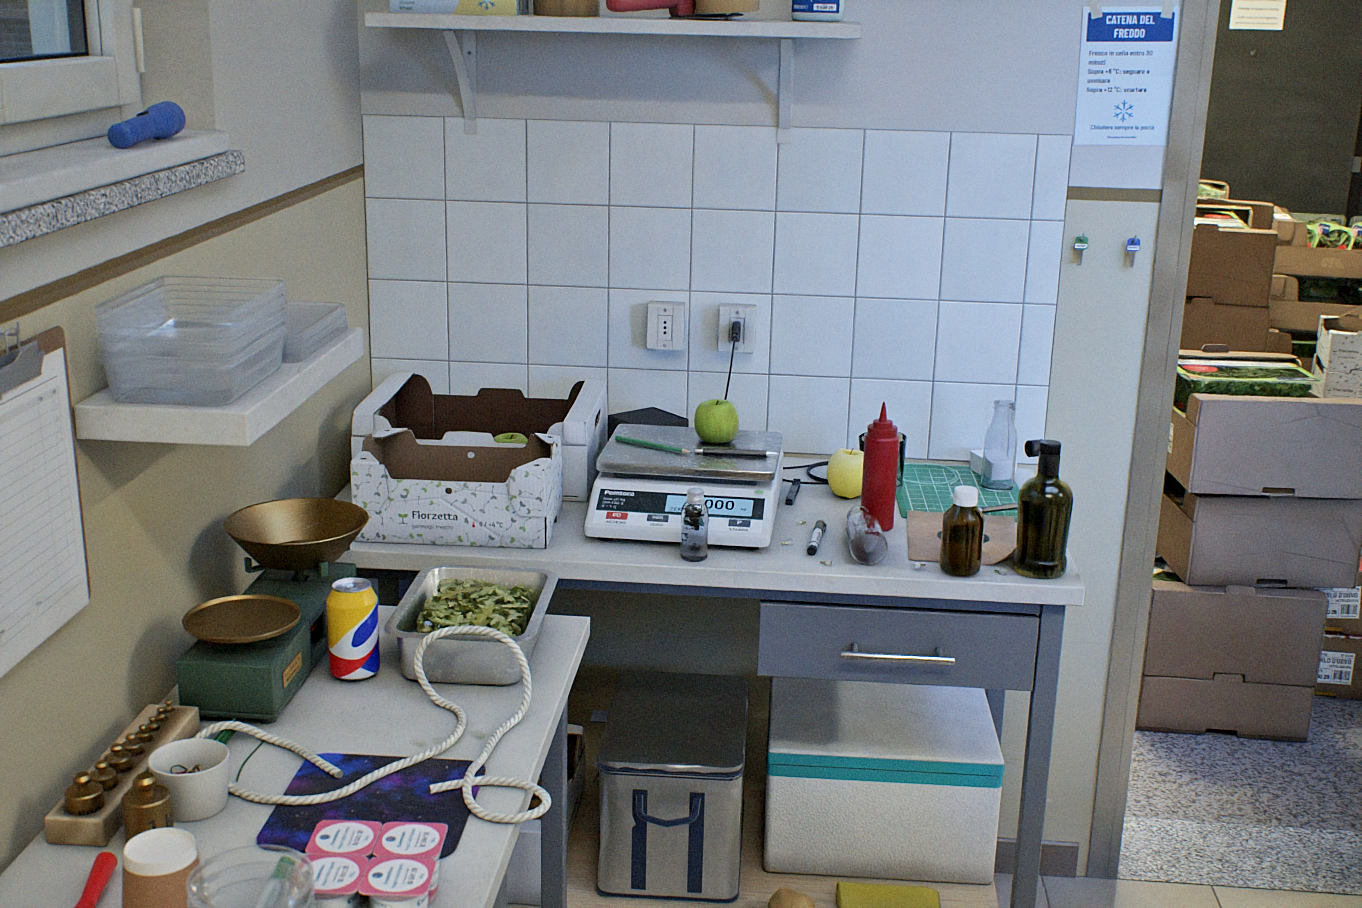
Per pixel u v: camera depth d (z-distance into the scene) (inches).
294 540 86.93
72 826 64.39
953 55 105.56
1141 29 103.97
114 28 77.45
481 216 111.61
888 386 112.52
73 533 67.99
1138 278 108.72
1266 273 180.62
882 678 93.95
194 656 75.20
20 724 65.26
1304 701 143.87
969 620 92.39
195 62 82.69
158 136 77.41
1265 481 138.69
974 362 111.45
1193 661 144.17
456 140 110.21
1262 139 257.21
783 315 111.72
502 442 107.07
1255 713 144.88
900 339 111.45
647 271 111.67
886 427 96.84
